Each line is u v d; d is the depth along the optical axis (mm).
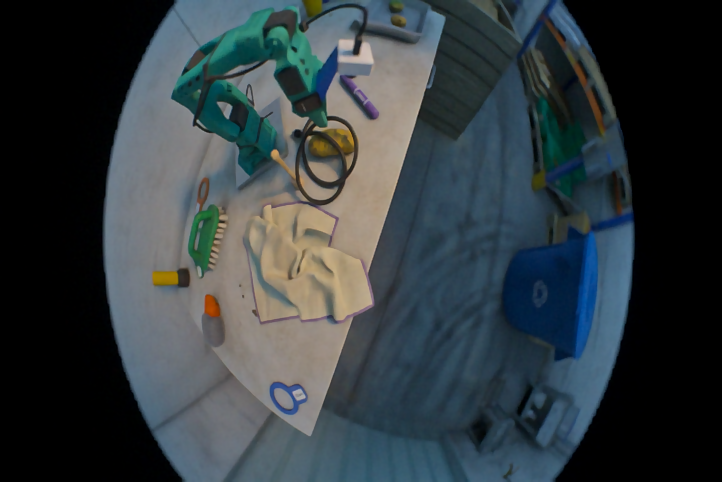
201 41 125
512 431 816
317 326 286
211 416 335
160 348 165
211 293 290
